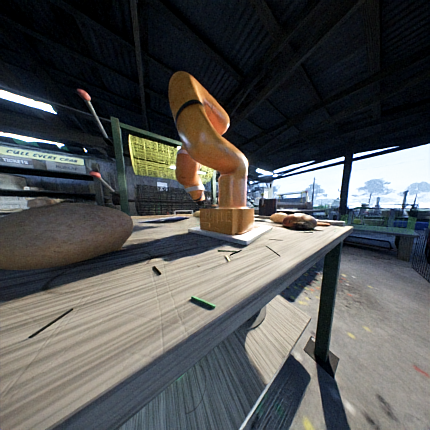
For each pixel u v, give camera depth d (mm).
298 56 993
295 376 413
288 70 1068
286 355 356
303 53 961
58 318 64
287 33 1055
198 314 68
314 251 165
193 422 245
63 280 100
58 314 68
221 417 251
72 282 97
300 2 939
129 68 1562
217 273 110
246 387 292
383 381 401
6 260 85
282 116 2194
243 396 279
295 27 998
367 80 1414
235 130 2857
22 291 87
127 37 1247
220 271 113
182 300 78
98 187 1705
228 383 299
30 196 1683
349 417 332
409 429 314
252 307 85
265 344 384
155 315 67
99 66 1537
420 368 433
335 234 269
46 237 93
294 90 1693
